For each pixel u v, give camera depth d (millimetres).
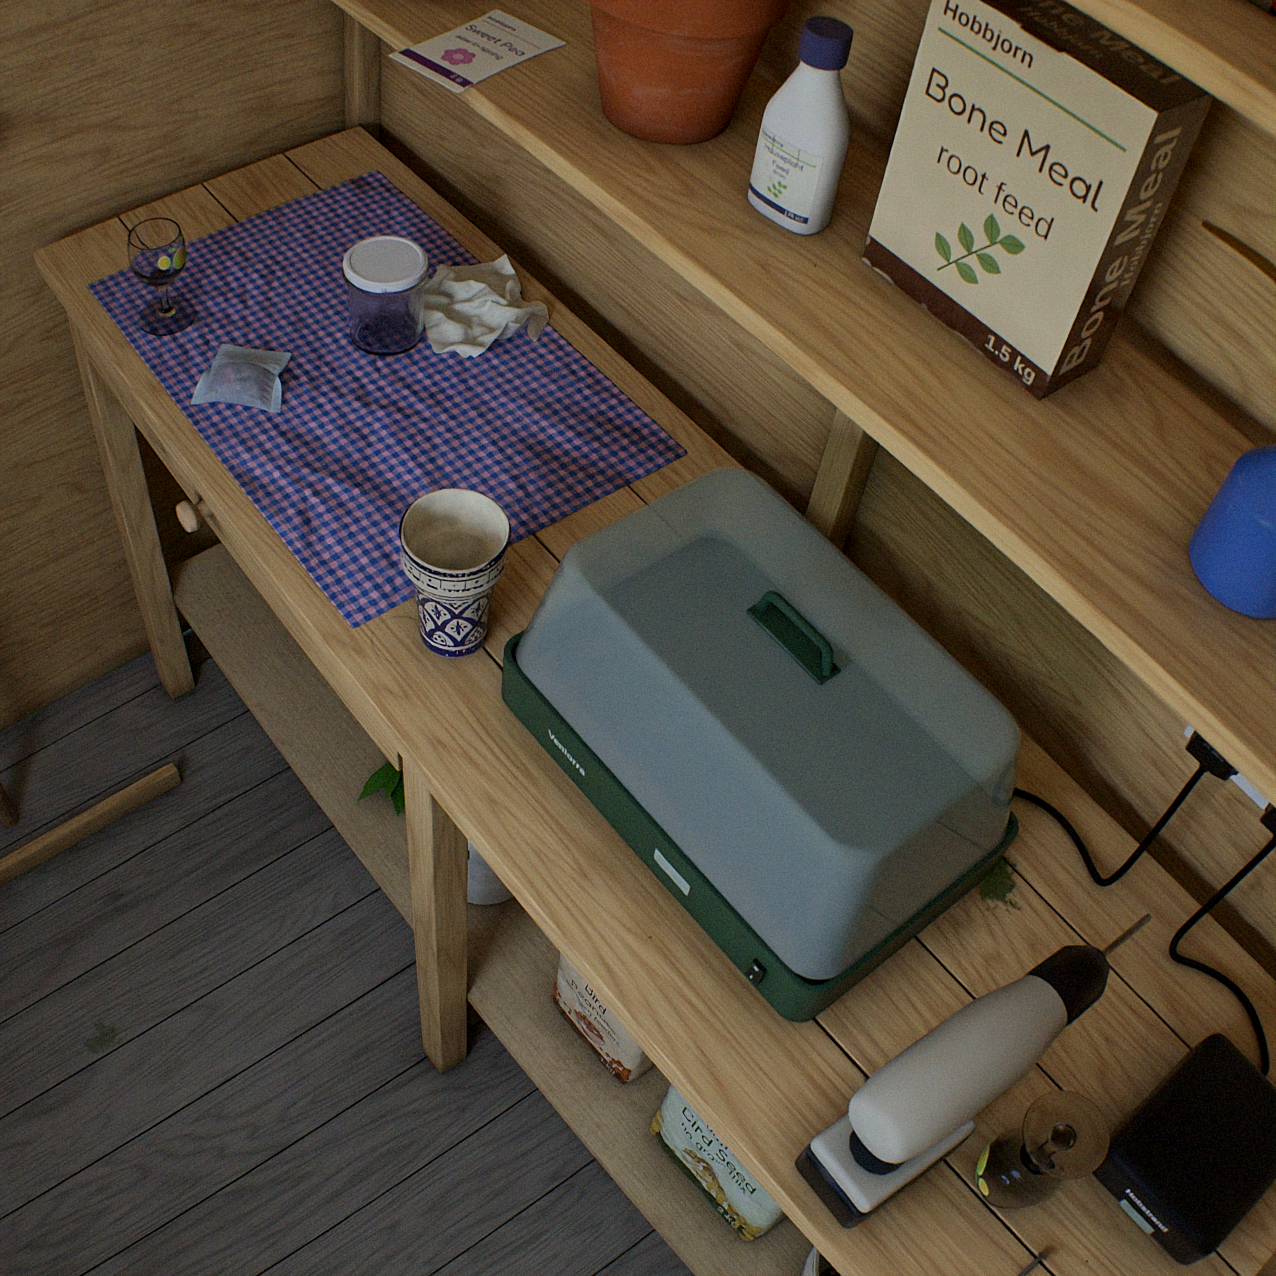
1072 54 709
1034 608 1171
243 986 1839
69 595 1939
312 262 1471
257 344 1382
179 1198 1645
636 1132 1558
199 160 1572
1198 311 893
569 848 1080
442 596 1085
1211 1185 900
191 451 1286
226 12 1443
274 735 1825
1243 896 1114
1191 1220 884
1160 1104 938
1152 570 782
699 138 988
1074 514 802
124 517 1761
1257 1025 1037
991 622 1225
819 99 858
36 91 1347
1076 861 1123
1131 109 696
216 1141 1700
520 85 1018
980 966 1056
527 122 986
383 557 1231
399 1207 1682
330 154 1603
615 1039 1525
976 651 1261
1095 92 709
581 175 953
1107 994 1050
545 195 1468
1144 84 699
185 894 1911
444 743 1125
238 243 1480
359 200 1548
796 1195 930
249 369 1330
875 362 862
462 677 1166
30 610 1901
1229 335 881
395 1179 1704
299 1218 1654
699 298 1342
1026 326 839
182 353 1365
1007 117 767
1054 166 759
